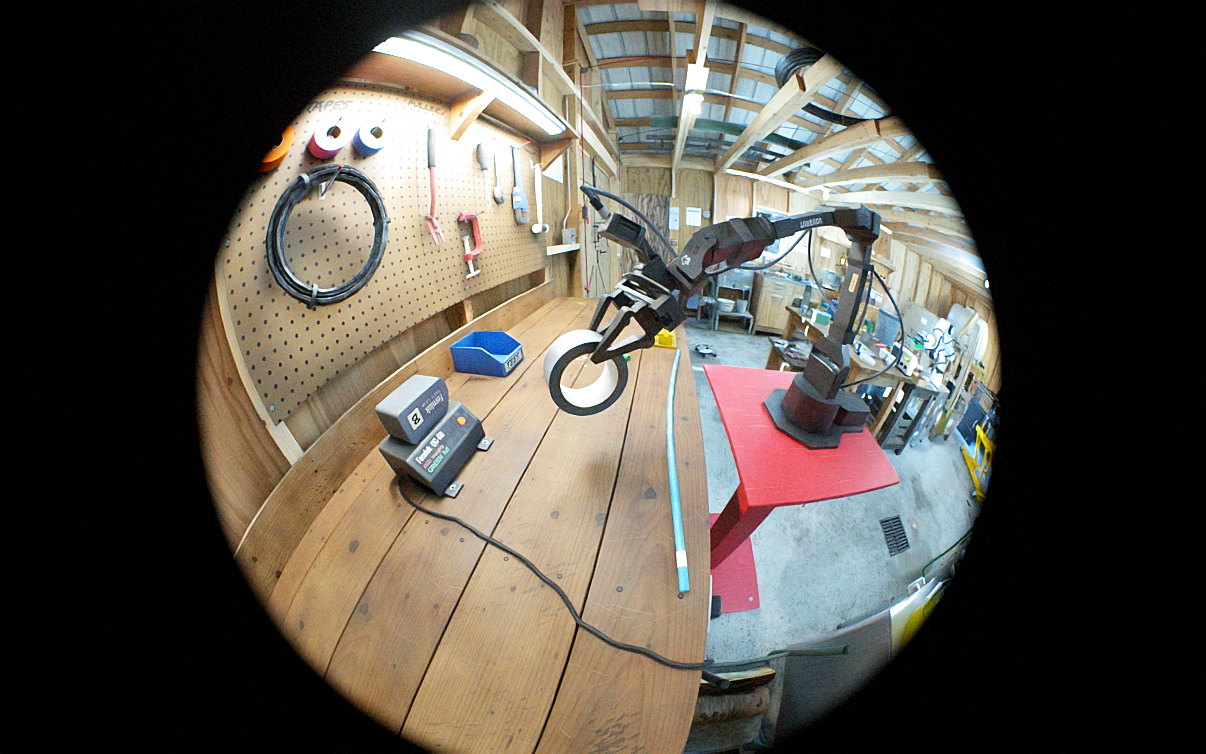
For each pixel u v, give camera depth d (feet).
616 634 0.582
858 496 3.232
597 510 1.032
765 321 10.095
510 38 0.983
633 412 1.601
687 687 0.372
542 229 3.112
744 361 8.373
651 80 4.319
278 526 0.424
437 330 2.190
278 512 0.457
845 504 3.208
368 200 0.814
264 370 0.480
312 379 0.816
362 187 0.715
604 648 0.537
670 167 8.939
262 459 0.511
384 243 1.017
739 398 1.706
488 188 2.006
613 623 0.619
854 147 1.809
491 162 1.888
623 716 0.302
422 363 1.724
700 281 0.916
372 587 0.560
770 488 1.047
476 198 1.896
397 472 1.074
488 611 0.625
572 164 4.174
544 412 1.620
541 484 1.152
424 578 0.681
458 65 0.523
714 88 3.988
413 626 0.487
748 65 2.313
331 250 0.768
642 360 2.186
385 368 1.629
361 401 1.183
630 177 9.783
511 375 2.028
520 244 2.894
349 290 0.880
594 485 1.147
